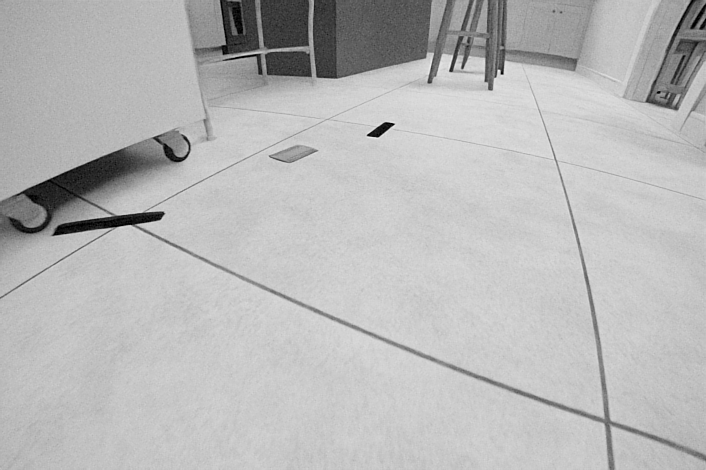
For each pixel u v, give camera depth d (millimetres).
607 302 283
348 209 437
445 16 1278
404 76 1648
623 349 235
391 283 314
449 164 579
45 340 241
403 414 205
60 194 489
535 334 257
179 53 475
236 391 218
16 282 302
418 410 207
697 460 158
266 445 187
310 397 216
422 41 2669
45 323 257
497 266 335
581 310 277
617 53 1849
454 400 212
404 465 176
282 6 1433
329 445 188
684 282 300
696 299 277
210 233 388
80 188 507
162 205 449
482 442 185
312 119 846
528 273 324
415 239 378
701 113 893
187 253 354
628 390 203
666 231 393
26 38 282
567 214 430
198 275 322
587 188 507
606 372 219
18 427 177
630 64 1566
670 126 1070
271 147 654
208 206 445
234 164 579
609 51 2028
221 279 318
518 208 443
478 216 423
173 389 216
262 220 413
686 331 243
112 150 427
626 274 317
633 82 1566
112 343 246
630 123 1016
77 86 353
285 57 1588
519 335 257
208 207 443
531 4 2958
